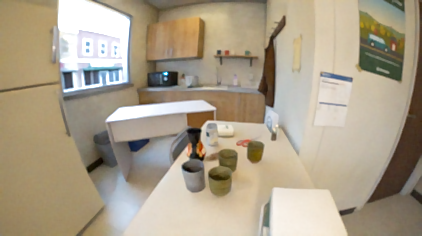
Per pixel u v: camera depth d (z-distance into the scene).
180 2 2.049
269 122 1.036
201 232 0.290
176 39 2.106
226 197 0.428
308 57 0.631
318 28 0.524
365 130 0.654
